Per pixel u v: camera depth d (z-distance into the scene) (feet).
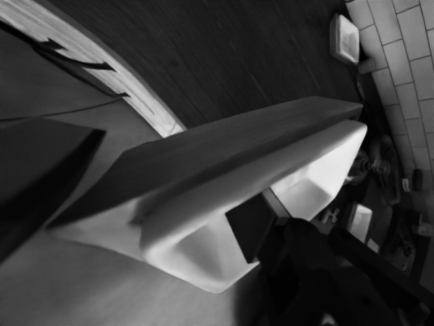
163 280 2.417
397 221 2.818
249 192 0.179
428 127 2.294
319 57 1.461
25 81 1.661
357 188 1.976
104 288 1.978
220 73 0.869
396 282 0.192
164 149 0.172
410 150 2.711
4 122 1.611
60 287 1.802
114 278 2.028
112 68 1.002
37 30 1.190
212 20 0.800
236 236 0.206
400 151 2.822
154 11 0.621
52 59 1.213
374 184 2.278
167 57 0.670
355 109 0.357
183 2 0.691
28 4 0.803
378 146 1.979
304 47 1.326
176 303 2.531
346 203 1.820
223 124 0.237
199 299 2.819
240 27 0.925
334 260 0.167
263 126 0.241
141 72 0.605
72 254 1.822
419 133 2.425
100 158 1.926
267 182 0.195
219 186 0.169
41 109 1.694
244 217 0.206
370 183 2.195
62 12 0.496
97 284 1.942
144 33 0.603
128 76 0.963
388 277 0.193
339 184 0.490
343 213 1.784
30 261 1.702
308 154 0.242
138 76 0.613
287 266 0.173
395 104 2.308
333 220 1.522
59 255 1.778
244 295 3.539
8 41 1.642
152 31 0.620
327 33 1.524
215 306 3.033
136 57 0.591
